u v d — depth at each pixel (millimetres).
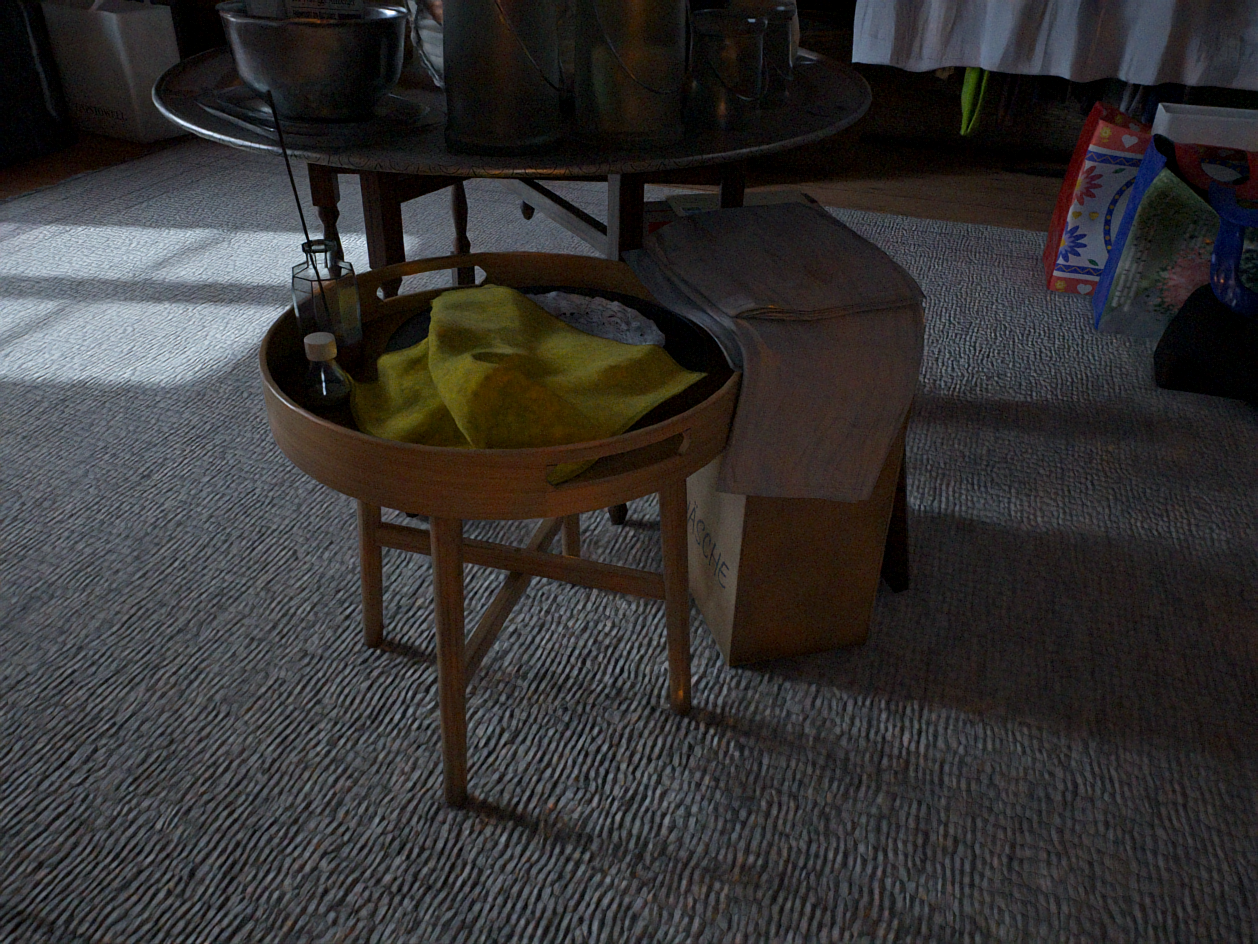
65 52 3034
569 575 1028
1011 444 1596
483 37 1093
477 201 2614
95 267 2155
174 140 3089
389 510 1398
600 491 769
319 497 1422
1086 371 1830
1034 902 897
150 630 1176
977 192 2809
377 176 1132
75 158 2895
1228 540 1383
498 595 1016
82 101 3096
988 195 2786
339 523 1369
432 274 2165
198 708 1073
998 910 889
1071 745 1057
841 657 1164
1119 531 1396
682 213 1517
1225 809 990
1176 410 1708
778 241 1014
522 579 1049
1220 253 1748
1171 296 1899
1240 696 1125
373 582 1106
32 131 2886
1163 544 1372
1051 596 1269
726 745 1046
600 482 767
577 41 1116
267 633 1177
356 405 879
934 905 892
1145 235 1880
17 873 898
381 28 1001
